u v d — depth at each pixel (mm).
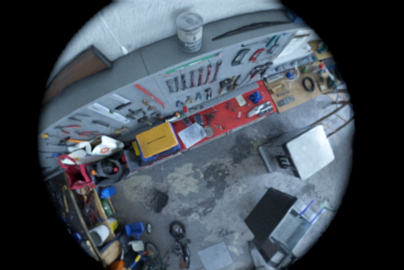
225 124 1659
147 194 2463
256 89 1705
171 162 2520
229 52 838
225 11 551
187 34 471
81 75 507
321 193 2469
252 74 1366
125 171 1369
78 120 820
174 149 1406
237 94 1614
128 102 901
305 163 1694
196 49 563
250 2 530
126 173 1341
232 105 1683
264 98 1694
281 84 1689
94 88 556
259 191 2478
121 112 1016
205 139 1641
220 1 490
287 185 2489
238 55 885
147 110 1186
